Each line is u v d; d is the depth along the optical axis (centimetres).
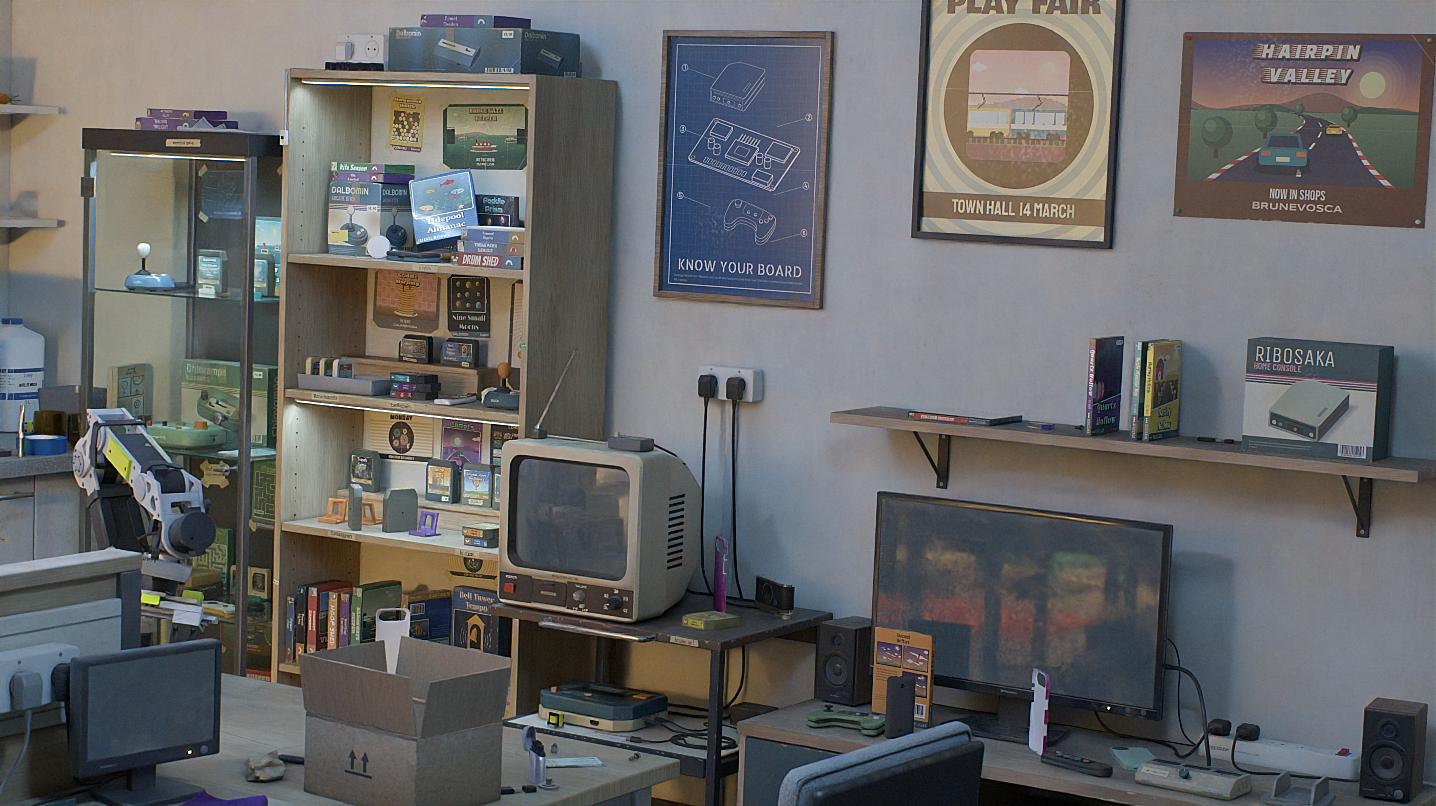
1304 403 479.4
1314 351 477.9
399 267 572.5
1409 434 484.9
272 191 628.7
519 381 591.9
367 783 352.0
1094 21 513.6
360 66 583.1
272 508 635.0
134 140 601.9
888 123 540.2
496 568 598.8
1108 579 500.7
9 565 347.8
